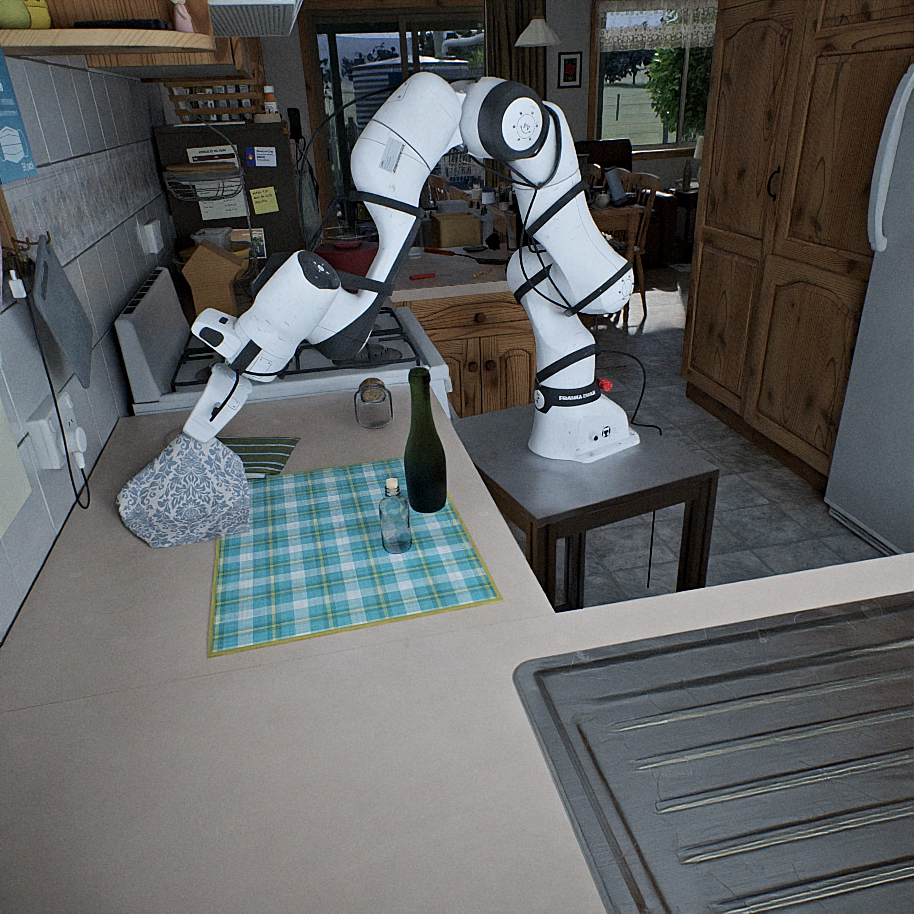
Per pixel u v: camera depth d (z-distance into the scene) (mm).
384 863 586
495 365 2550
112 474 1239
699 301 3484
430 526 1038
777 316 2894
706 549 1444
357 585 918
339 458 1258
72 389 1212
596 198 4772
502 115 1035
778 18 2713
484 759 673
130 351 1436
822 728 694
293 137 2376
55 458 1028
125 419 1460
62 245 1265
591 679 759
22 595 923
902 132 2142
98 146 1608
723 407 3475
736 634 806
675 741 689
